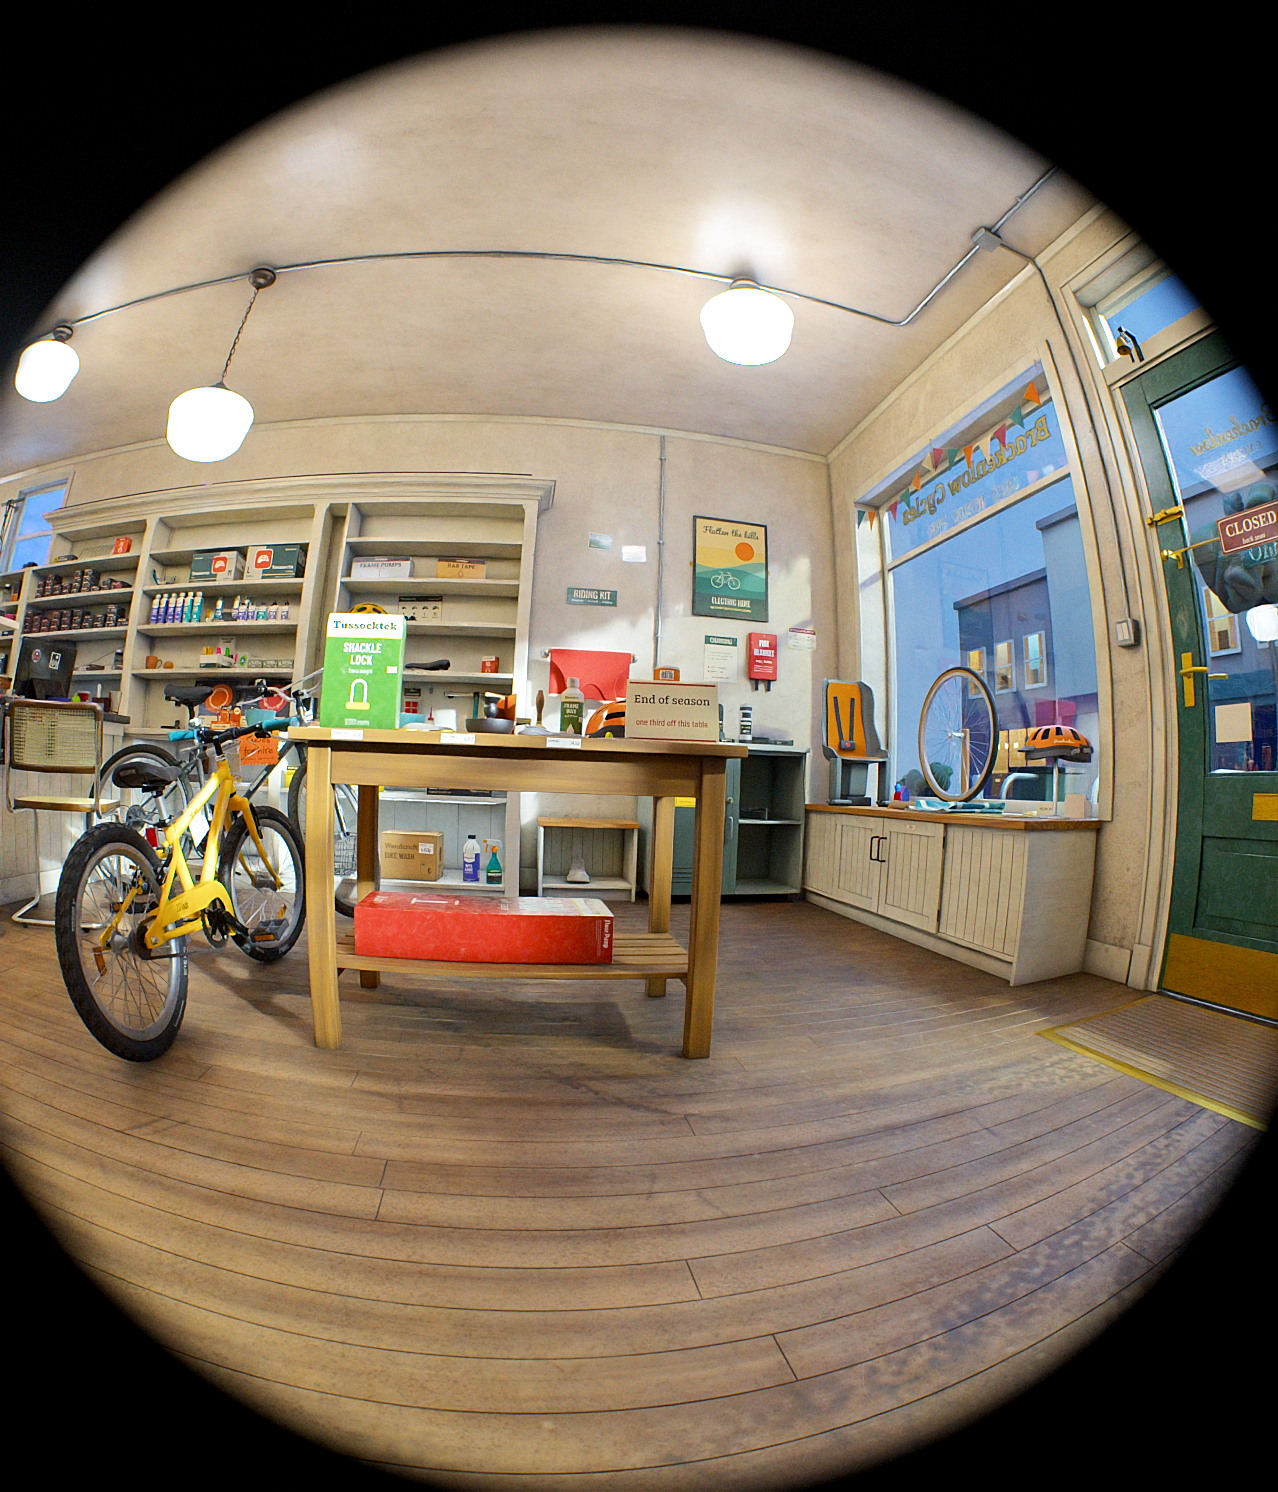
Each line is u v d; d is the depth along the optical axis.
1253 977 1.122
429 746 1.369
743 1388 0.446
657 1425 0.395
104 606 3.365
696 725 1.492
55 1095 0.745
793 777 3.728
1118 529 1.744
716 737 1.484
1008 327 2.113
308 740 1.337
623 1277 0.662
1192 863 1.450
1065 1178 0.741
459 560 3.548
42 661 2.376
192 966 1.686
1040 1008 1.594
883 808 3.037
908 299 2.332
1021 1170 0.805
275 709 3.444
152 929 1.083
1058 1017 1.495
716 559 4.021
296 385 3.169
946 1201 0.769
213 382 2.919
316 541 3.376
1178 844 1.520
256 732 1.791
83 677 3.224
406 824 3.709
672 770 1.450
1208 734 1.416
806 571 4.133
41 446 2.931
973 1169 0.845
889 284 2.255
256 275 2.018
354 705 1.373
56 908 0.836
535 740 1.366
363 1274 0.598
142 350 2.370
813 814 3.567
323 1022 1.307
